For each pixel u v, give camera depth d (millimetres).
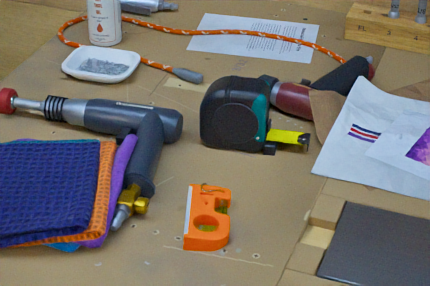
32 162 907
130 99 1093
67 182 879
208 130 984
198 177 953
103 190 874
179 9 1322
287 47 1216
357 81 1095
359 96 1081
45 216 832
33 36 1591
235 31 1244
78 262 832
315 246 856
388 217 896
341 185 943
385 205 913
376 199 922
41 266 826
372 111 1067
